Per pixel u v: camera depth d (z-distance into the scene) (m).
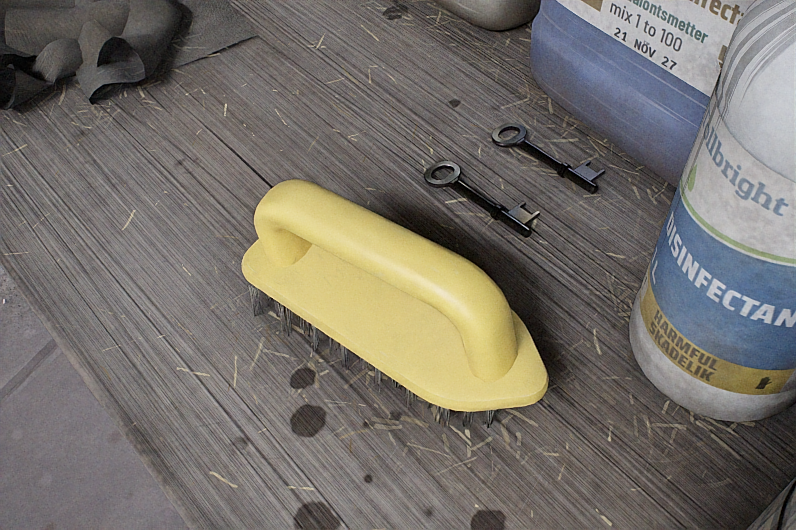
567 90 0.485
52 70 0.526
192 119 0.514
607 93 0.458
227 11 0.582
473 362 0.345
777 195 0.265
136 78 0.524
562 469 0.363
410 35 0.562
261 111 0.517
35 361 0.688
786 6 0.251
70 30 0.550
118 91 0.532
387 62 0.545
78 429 0.645
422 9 0.581
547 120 0.505
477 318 0.327
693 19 0.388
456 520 0.350
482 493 0.357
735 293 0.307
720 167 0.282
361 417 0.382
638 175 0.474
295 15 0.580
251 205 0.467
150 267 0.441
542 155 0.476
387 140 0.498
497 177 0.476
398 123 0.507
